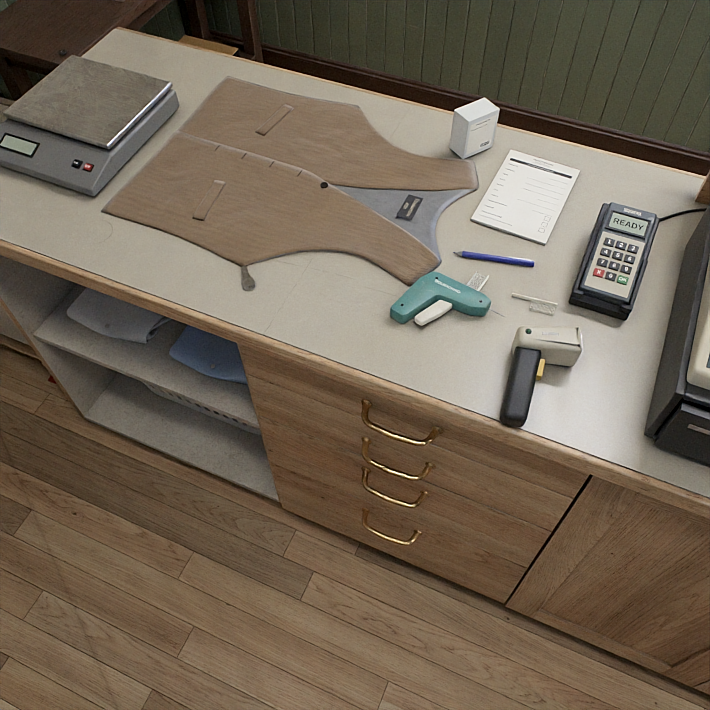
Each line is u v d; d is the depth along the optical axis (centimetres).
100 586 178.4
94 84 135.4
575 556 126.4
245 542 184.9
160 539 185.6
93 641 170.6
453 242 118.8
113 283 114.0
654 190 126.0
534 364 98.5
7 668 167.1
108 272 115.4
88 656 168.5
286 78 147.6
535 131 271.9
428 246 117.7
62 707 162.0
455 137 129.6
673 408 88.8
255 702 162.3
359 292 112.4
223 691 163.7
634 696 162.3
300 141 134.4
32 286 158.8
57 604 175.9
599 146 265.3
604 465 94.0
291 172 128.6
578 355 99.4
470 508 129.3
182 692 163.7
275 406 130.3
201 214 122.1
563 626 159.0
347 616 173.5
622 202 124.2
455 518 136.0
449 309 108.7
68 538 186.0
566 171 128.2
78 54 191.0
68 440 203.4
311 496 161.8
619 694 162.6
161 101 134.9
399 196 125.4
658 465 93.9
